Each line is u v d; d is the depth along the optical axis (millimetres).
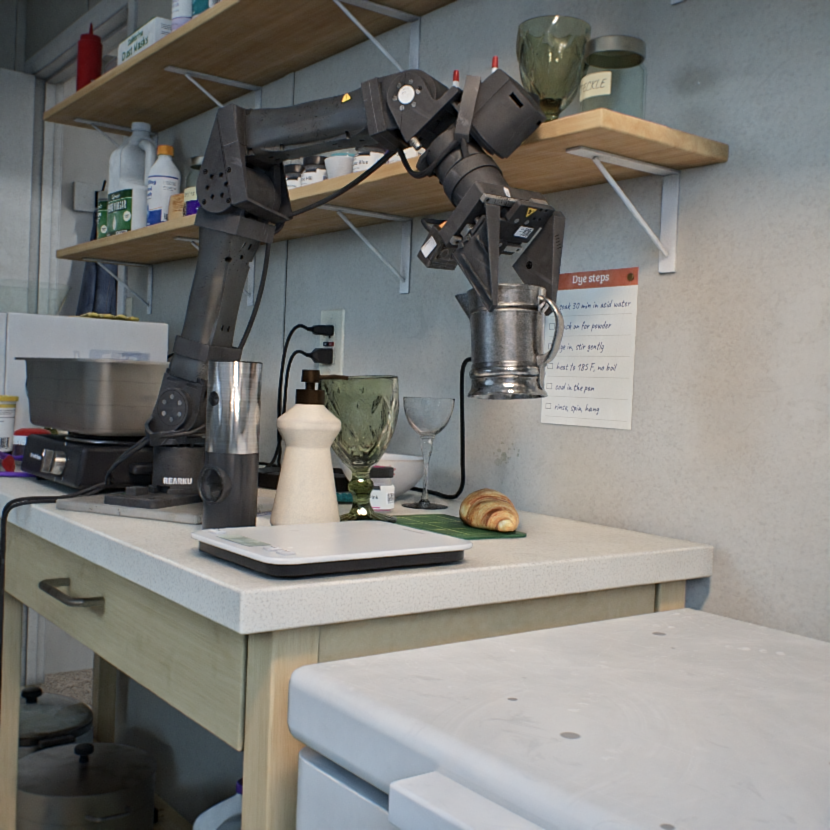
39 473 1439
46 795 1698
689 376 1186
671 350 1207
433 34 1594
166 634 995
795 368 1075
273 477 1504
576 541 1116
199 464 1236
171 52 1851
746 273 1126
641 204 1249
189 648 952
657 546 1104
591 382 1308
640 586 1096
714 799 540
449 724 644
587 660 812
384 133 1090
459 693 710
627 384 1259
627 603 1085
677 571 1093
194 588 851
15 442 1712
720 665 813
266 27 1699
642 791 547
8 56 3383
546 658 813
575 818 524
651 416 1230
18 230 3295
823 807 535
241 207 1166
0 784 1530
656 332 1226
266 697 831
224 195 1162
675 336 1203
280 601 803
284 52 1825
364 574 871
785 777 576
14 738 1540
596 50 1105
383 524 1040
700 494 1170
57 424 1412
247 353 2076
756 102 1119
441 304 1564
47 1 3224
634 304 1253
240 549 854
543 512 1376
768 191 1105
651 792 546
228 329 1223
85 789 1724
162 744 2385
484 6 1495
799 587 1066
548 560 983
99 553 1035
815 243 1059
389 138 1102
